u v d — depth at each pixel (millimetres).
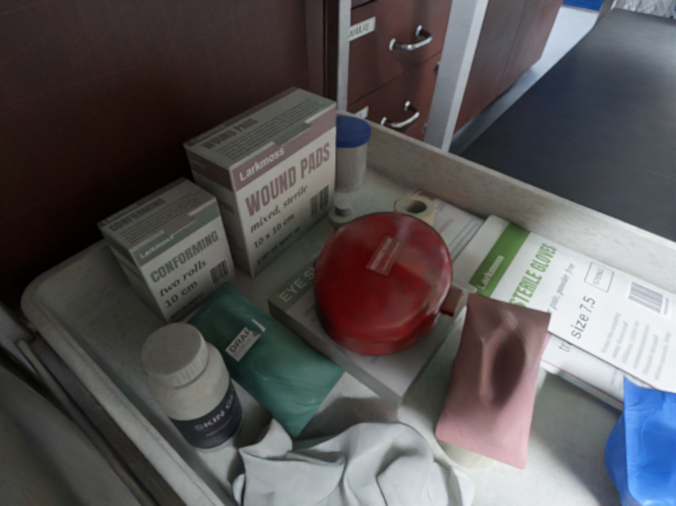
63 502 261
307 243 473
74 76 350
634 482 232
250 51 486
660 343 363
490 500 294
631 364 352
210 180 358
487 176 477
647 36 1466
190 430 270
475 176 487
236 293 370
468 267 426
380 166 572
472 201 507
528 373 261
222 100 488
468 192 504
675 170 870
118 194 437
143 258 319
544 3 1348
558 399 348
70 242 420
